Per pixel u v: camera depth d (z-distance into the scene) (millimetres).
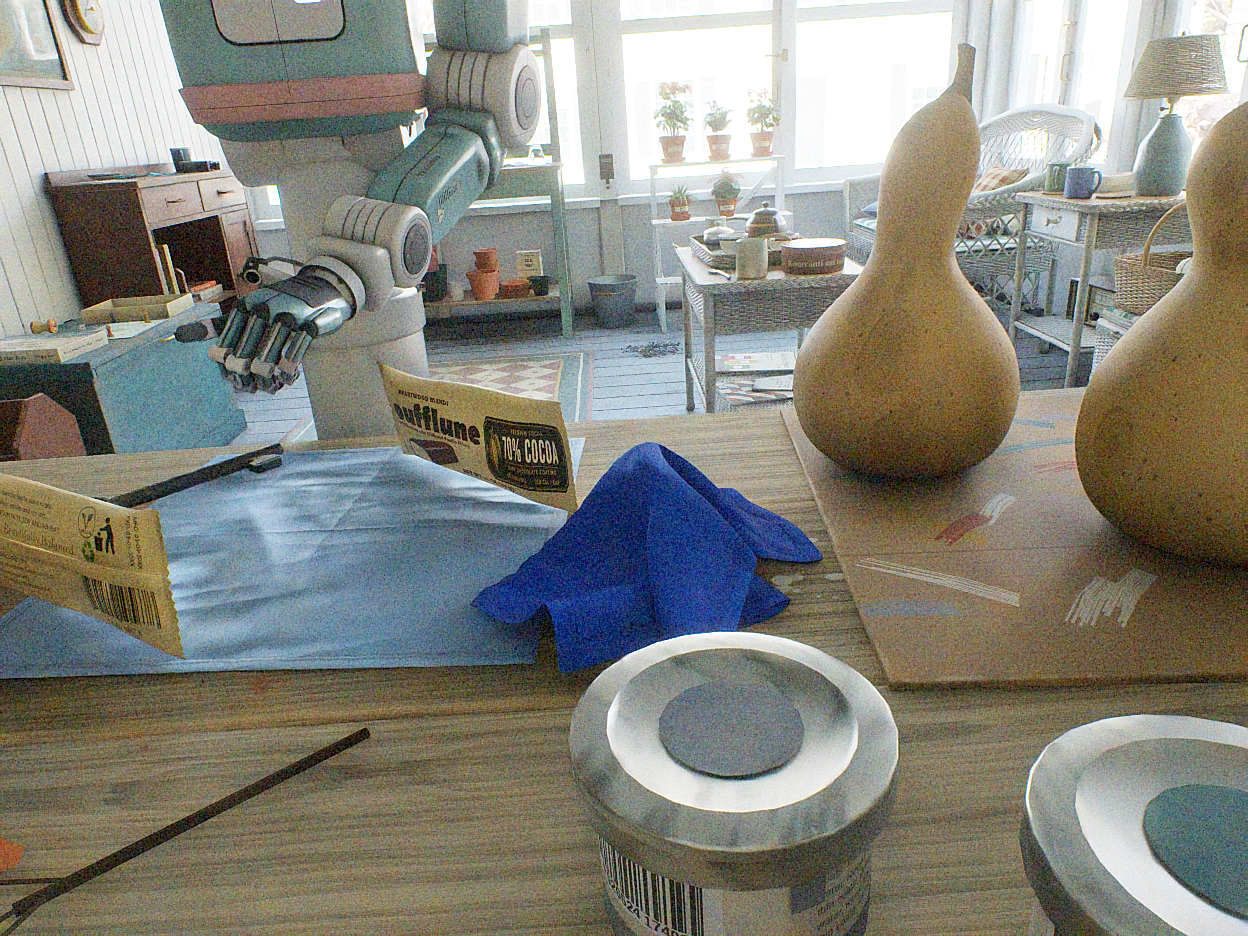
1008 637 310
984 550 371
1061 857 156
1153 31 2984
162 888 233
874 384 410
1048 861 156
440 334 4423
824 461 477
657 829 169
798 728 196
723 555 350
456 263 4525
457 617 352
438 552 409
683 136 4137
